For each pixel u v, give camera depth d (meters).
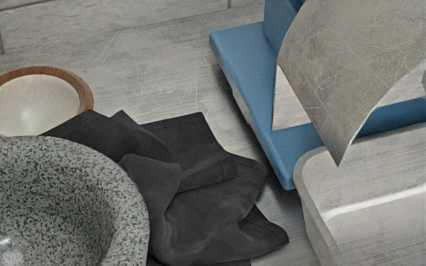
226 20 1.030
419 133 0.820
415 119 0.860
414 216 0.834
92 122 0.836
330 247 0.725
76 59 0.982
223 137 0.905
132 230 0.677
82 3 0.985
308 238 0.812
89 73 0.967
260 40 0.953
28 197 0.751
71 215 0.750
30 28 0.985
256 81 0.910
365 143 0.806
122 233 0.675
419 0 0.635
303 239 0.819
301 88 0.699
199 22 1.027
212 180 0.841
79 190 0.733
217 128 0.913
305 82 0.693
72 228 0.754
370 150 0.812
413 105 0.845
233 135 0.907
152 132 0.907
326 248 0.752
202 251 0.789
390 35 0.634
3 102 0.878
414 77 0.795
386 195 0.848
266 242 0.800
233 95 0.923
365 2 0.660
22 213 0.758
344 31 0.664
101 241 0.724
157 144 0.869
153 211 0.792
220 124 0.917
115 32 1.014
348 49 0.656
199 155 0.875
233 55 0.936
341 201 0.836
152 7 1.018
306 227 0.806
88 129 0.834
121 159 0.865
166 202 0.797
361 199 0.842
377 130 0.853
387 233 0.821
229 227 0.787
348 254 0.804
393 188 0.848
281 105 0.766
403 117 0.852
